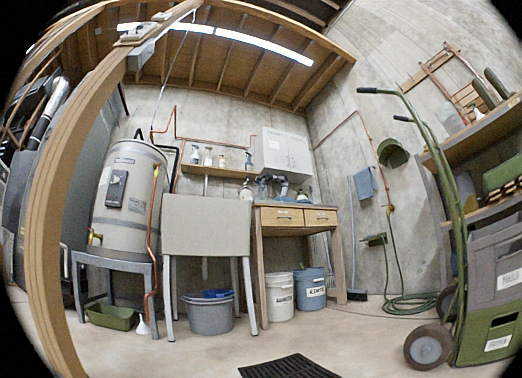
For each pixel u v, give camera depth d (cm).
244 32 145.9
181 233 86.7
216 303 88.4
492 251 19.4
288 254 181.9
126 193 83.1
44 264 11.3
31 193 11.5
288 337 80.7
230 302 99.0
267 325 95.8
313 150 252.7
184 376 36.0
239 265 148.6
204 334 79.9
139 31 37.0
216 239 94.8
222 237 96.7
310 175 200.1
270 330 92.9
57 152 18.9
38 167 14.0
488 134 46.2
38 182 13.9
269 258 171.2
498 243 18.0
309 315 116.0
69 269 56.3
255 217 119.7
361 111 172.5
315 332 83.4
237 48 166.2
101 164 114.1
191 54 160.1
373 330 68.4
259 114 233.4
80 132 26.7
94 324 43.6
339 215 196.9
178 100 182.7
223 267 148.4
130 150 90.0
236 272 152.0
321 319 103.7
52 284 12.2
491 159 55.1
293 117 264.1
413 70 106.3
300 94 244.2
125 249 74.2
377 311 93.7
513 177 25.2
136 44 38.0
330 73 209.9
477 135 50.1
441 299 49.7
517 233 12.2
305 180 212.1
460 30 40.7
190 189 158.7
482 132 46.6
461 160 78.3
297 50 175.5
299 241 193.2
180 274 128.8
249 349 67.1
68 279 43.9
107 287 86.5
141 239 85.8
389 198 137.9
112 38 81.8
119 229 74.7
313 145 253.4
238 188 180.0
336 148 209.2
